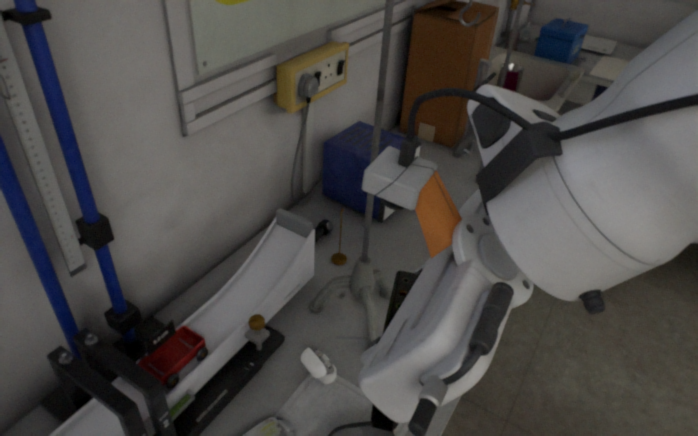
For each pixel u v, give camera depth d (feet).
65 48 1.910
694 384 5.564
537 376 5.530
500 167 0.827
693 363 5.801
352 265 3.278
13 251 2.023
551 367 5.639
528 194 0.794
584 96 6.664
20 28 1.748
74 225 2.229
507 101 0.921
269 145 3.301
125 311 2.406
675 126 0.621
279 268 2.765
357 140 3.630
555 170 0.757
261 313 2.619
